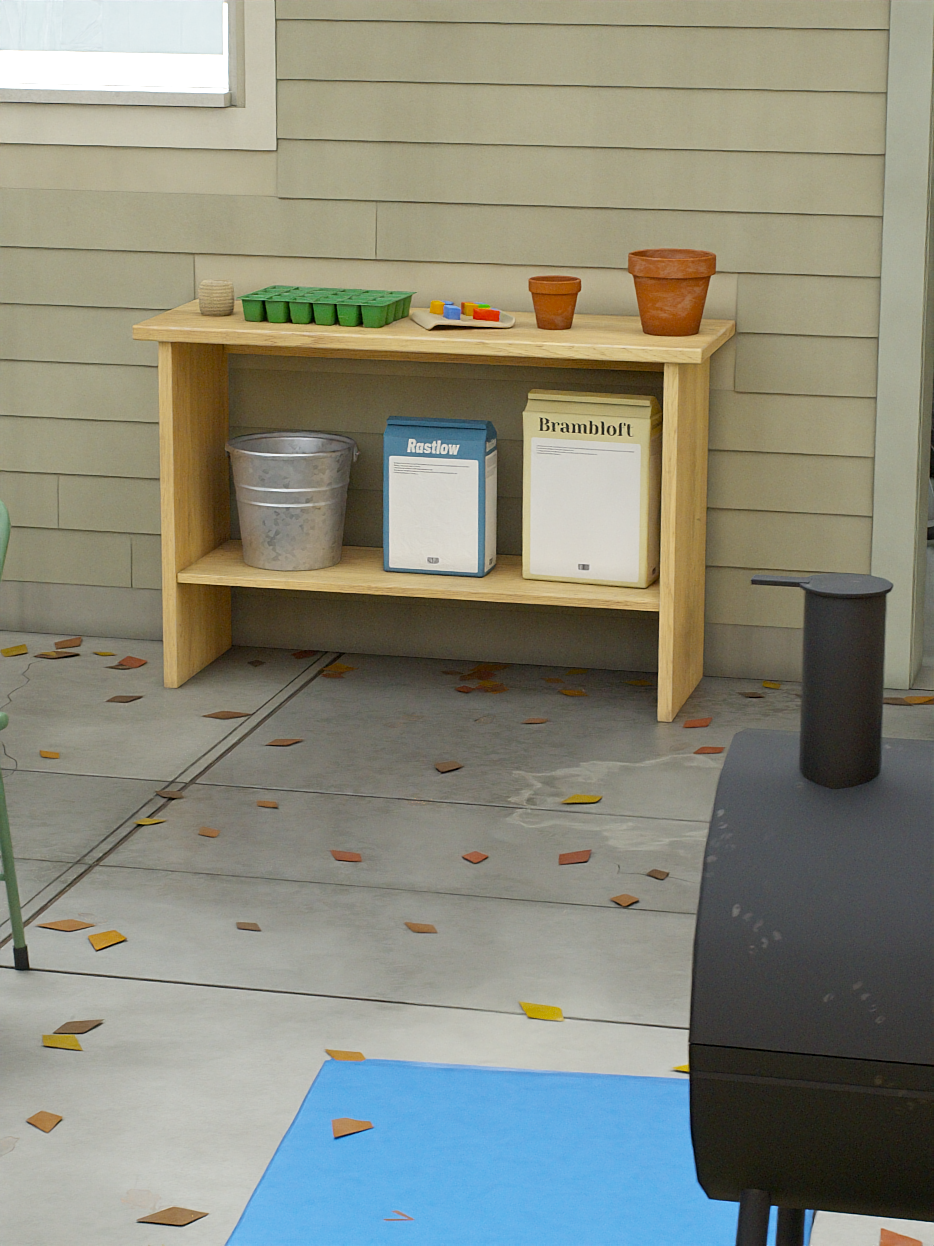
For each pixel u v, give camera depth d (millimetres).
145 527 7228
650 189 6783
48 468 7251
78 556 7285
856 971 2648
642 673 7013
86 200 7090
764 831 2711
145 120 7011
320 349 6987
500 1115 4561
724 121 6714
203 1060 4768
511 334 6584
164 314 6841
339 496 6855
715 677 6982
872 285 6720
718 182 6746
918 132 6612
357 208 6947
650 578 6713
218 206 7021
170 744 6442
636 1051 4812
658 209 6792
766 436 6843
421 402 7010
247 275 7043
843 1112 2674
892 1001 2642
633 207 6798
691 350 6415
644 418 6614
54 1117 4546
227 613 7179
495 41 6792
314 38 6884
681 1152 4435
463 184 6876
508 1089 4653
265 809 6011
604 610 7015
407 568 6824
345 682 6926
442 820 5948
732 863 2697
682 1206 4259
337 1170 4368
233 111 6959
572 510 6704
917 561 6842
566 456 6684
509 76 6799
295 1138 4477
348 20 6859
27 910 5435
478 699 6793
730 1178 2761
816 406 6806
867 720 2724
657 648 7008
